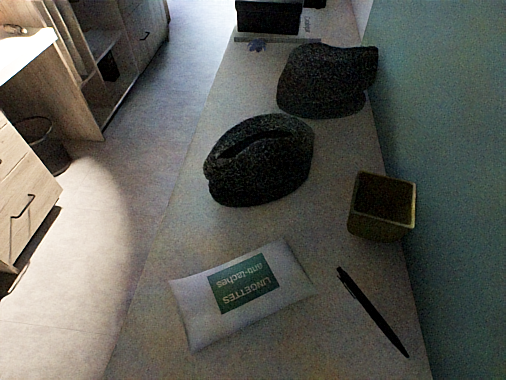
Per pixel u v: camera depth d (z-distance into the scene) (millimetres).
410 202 444
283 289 408
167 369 386
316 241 499
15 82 1748
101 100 2070
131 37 2220
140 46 2366
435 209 393
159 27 2679
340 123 694
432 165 411
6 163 1296
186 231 519
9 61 1252
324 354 392
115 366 390
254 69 860
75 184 1792
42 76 1687
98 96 2046
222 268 433
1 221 1298
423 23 479
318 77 648
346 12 1103
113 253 1490
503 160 283
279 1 893
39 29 1449
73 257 1482
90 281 1400
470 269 316
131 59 2329
